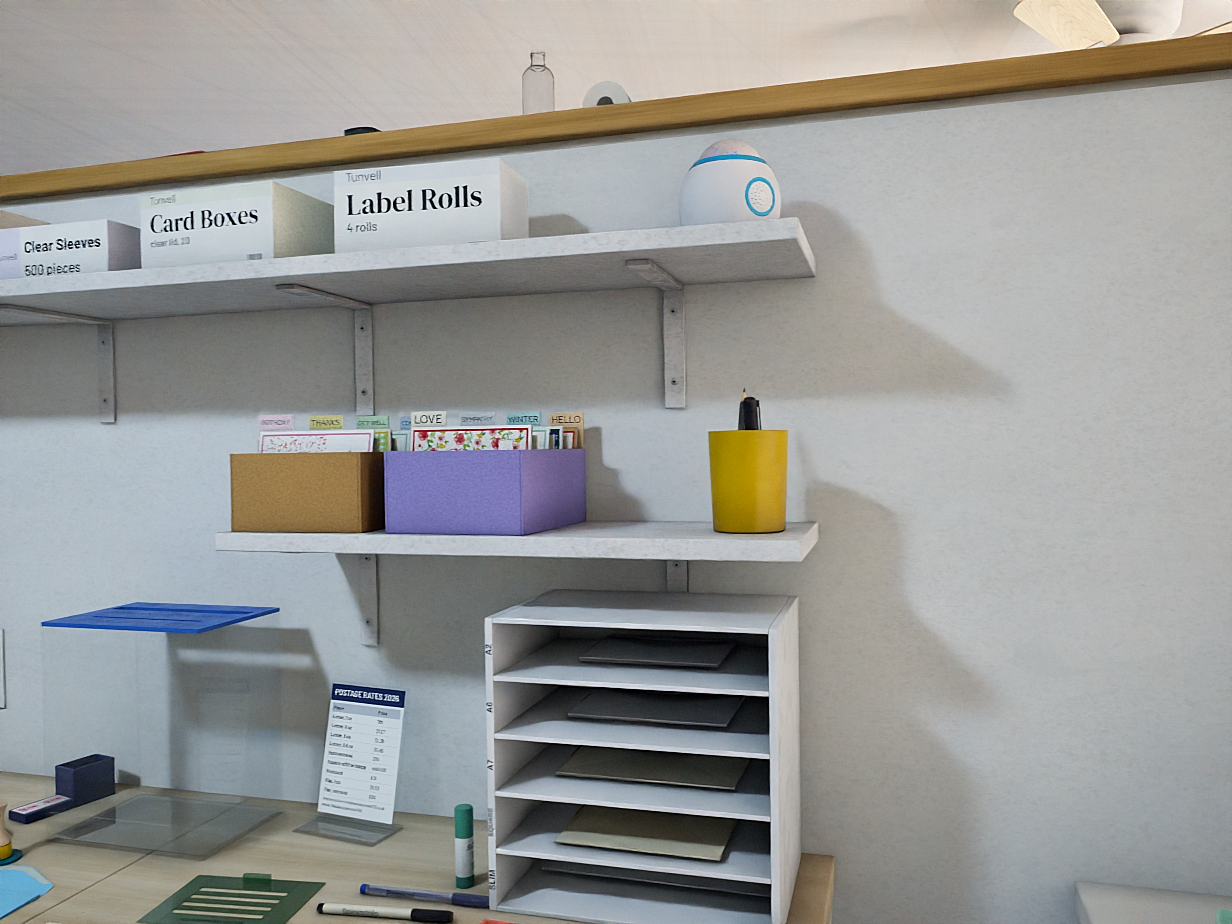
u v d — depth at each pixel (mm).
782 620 916
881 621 1055
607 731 953
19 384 1380
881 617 1055
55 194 1351
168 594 1316
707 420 1104
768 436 934
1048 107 998
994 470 1020
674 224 1110
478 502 967
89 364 1345
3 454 1390
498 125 1147
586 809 1037
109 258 1127
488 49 2623
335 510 1016
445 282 1065
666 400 1110
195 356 1296
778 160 1076
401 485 994
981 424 1022
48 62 2668
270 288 1088
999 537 1019
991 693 1025
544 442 1033
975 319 1022
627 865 916
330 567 1245
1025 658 1015
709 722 956
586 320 1142
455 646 1198
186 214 1082
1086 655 998
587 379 1143
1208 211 959
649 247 903
